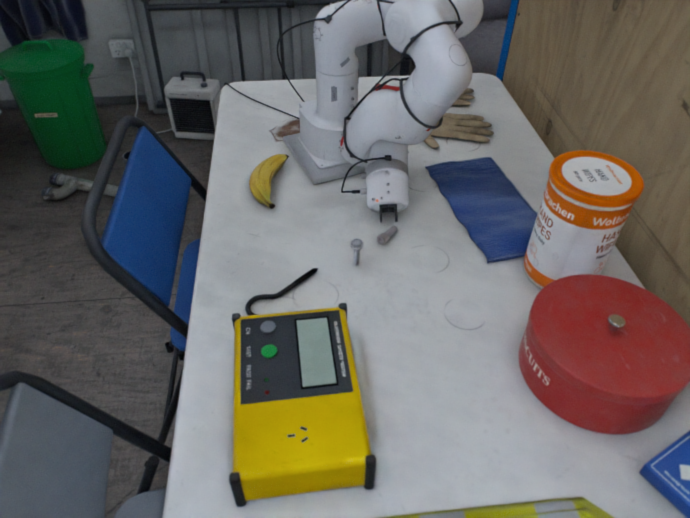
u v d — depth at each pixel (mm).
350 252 928
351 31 956
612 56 988
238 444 604
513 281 881
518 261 916
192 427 686
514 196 1043
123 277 921
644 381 639
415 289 866
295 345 703
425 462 656
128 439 855
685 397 726
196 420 694
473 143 1189
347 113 1055
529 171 1112
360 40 982
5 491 621
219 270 892
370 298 851
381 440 676
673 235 857
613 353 667
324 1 2526
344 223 984
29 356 1673
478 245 937
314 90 1364
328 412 634
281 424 622
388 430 686
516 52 1402
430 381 740
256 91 1356
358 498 624
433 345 785
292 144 1154
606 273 897
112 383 1605
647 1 883
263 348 694
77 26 2535
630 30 932
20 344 1706
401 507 617
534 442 677
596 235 767
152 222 1068
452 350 779
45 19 2496
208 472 644
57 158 2361
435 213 1008
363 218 995
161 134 2634
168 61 2651
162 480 1395
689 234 822
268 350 692
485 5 2417
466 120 1236
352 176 1092
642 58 905
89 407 798
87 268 1956
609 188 746
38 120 2232
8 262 1974
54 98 2178
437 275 890
